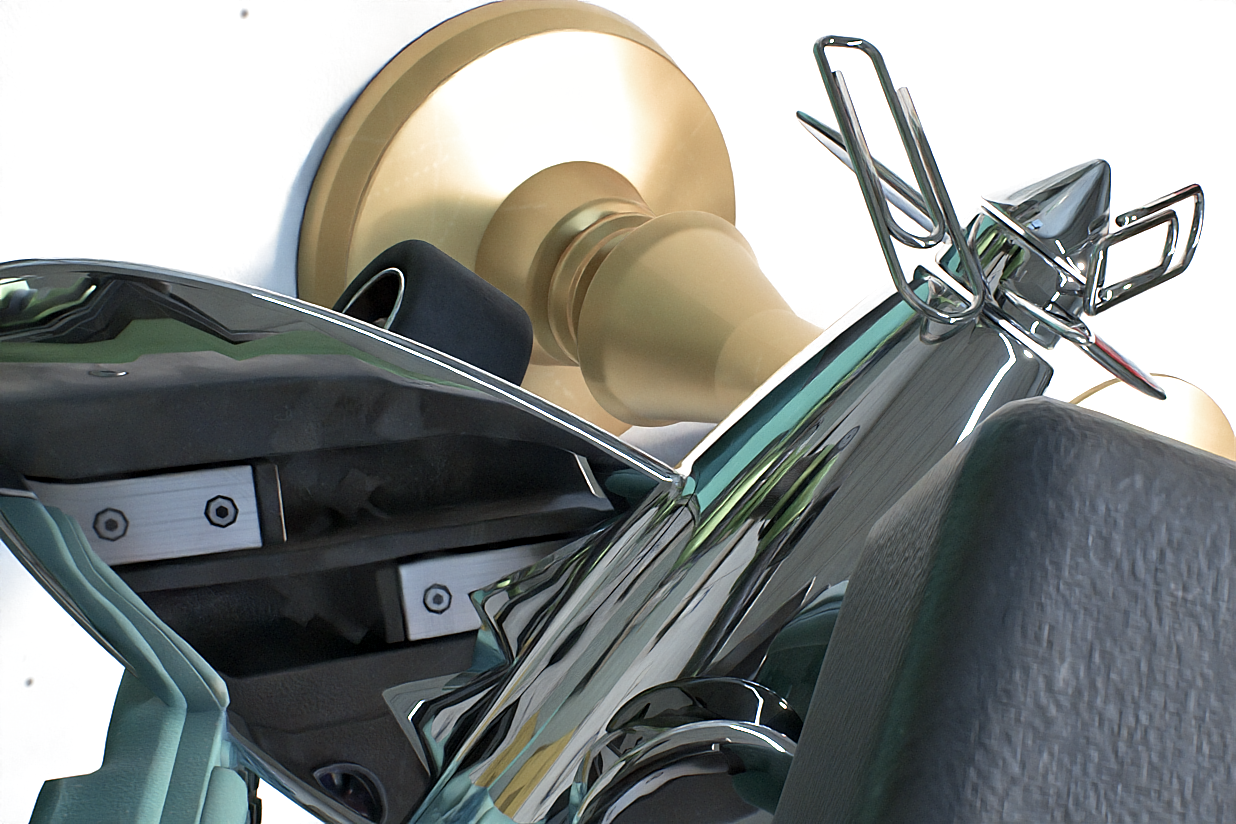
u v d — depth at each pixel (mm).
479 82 488
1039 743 97
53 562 242
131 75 465
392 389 244
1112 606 99
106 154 467
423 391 245
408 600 252
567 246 487
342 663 252
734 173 542
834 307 568
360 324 242
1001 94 575
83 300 235
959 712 97
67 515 241
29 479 239
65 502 240
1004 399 251
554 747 251
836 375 251
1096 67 588
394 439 246
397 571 250
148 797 237
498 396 247
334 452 245
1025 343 253
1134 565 99
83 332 236
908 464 249
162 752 244
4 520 240
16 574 482
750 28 534
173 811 236
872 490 248
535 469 251
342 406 244
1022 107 580
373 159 486
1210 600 99
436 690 255
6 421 237
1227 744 98
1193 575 100
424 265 272
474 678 256
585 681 251
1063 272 250
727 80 534
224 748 248
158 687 249
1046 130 585
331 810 257
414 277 271
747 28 533
